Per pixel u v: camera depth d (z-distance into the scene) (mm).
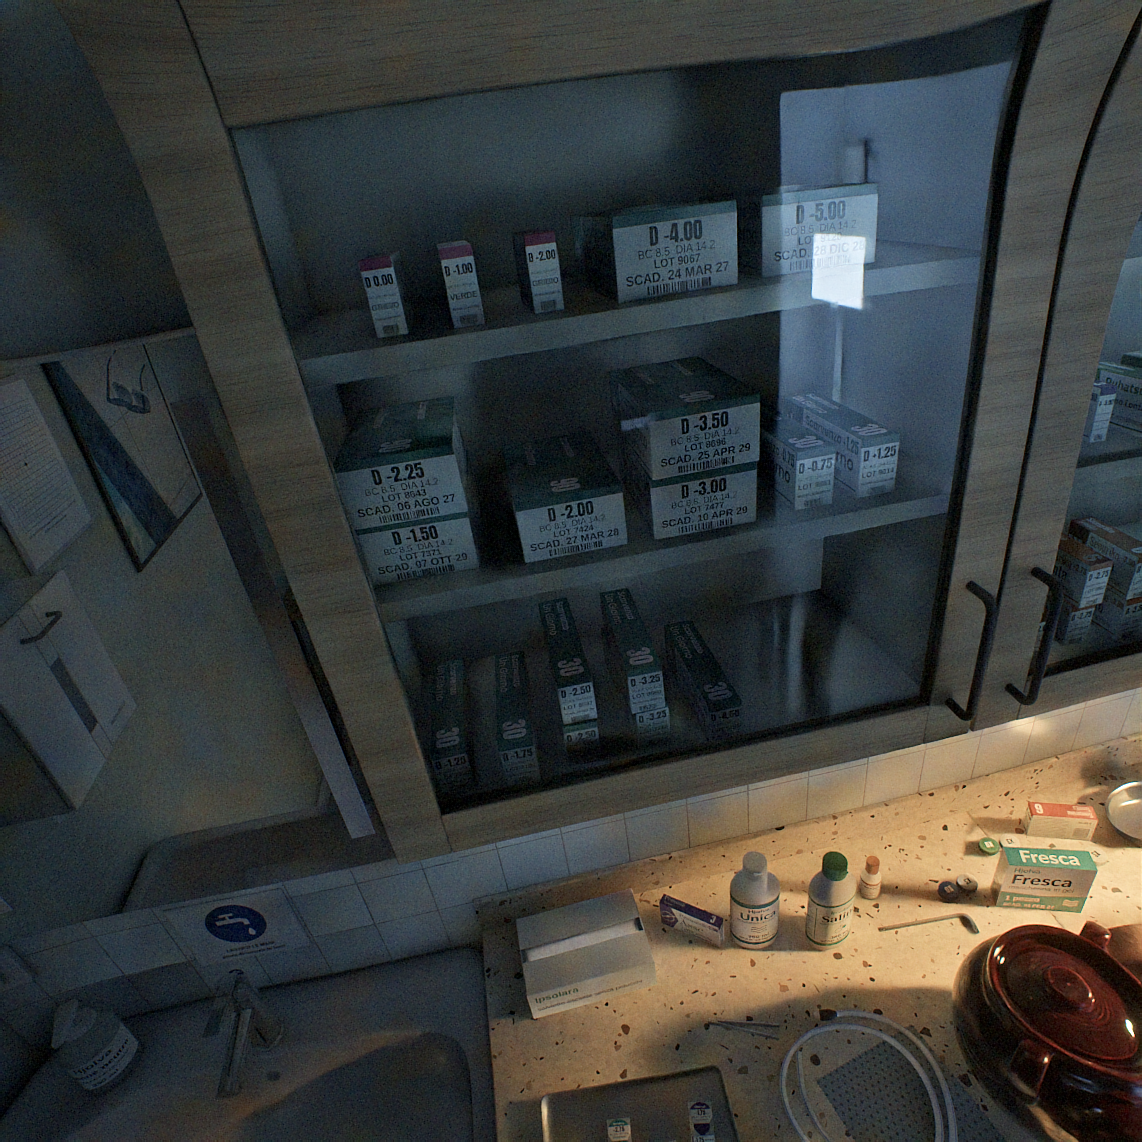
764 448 621
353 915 1052
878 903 1065
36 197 576
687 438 527
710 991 982
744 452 541
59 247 593
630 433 592
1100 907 1005
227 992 933
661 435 523
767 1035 912
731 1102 852
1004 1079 750
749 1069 883
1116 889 1026
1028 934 821
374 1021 1037
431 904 1070
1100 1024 732
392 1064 1048
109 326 629
